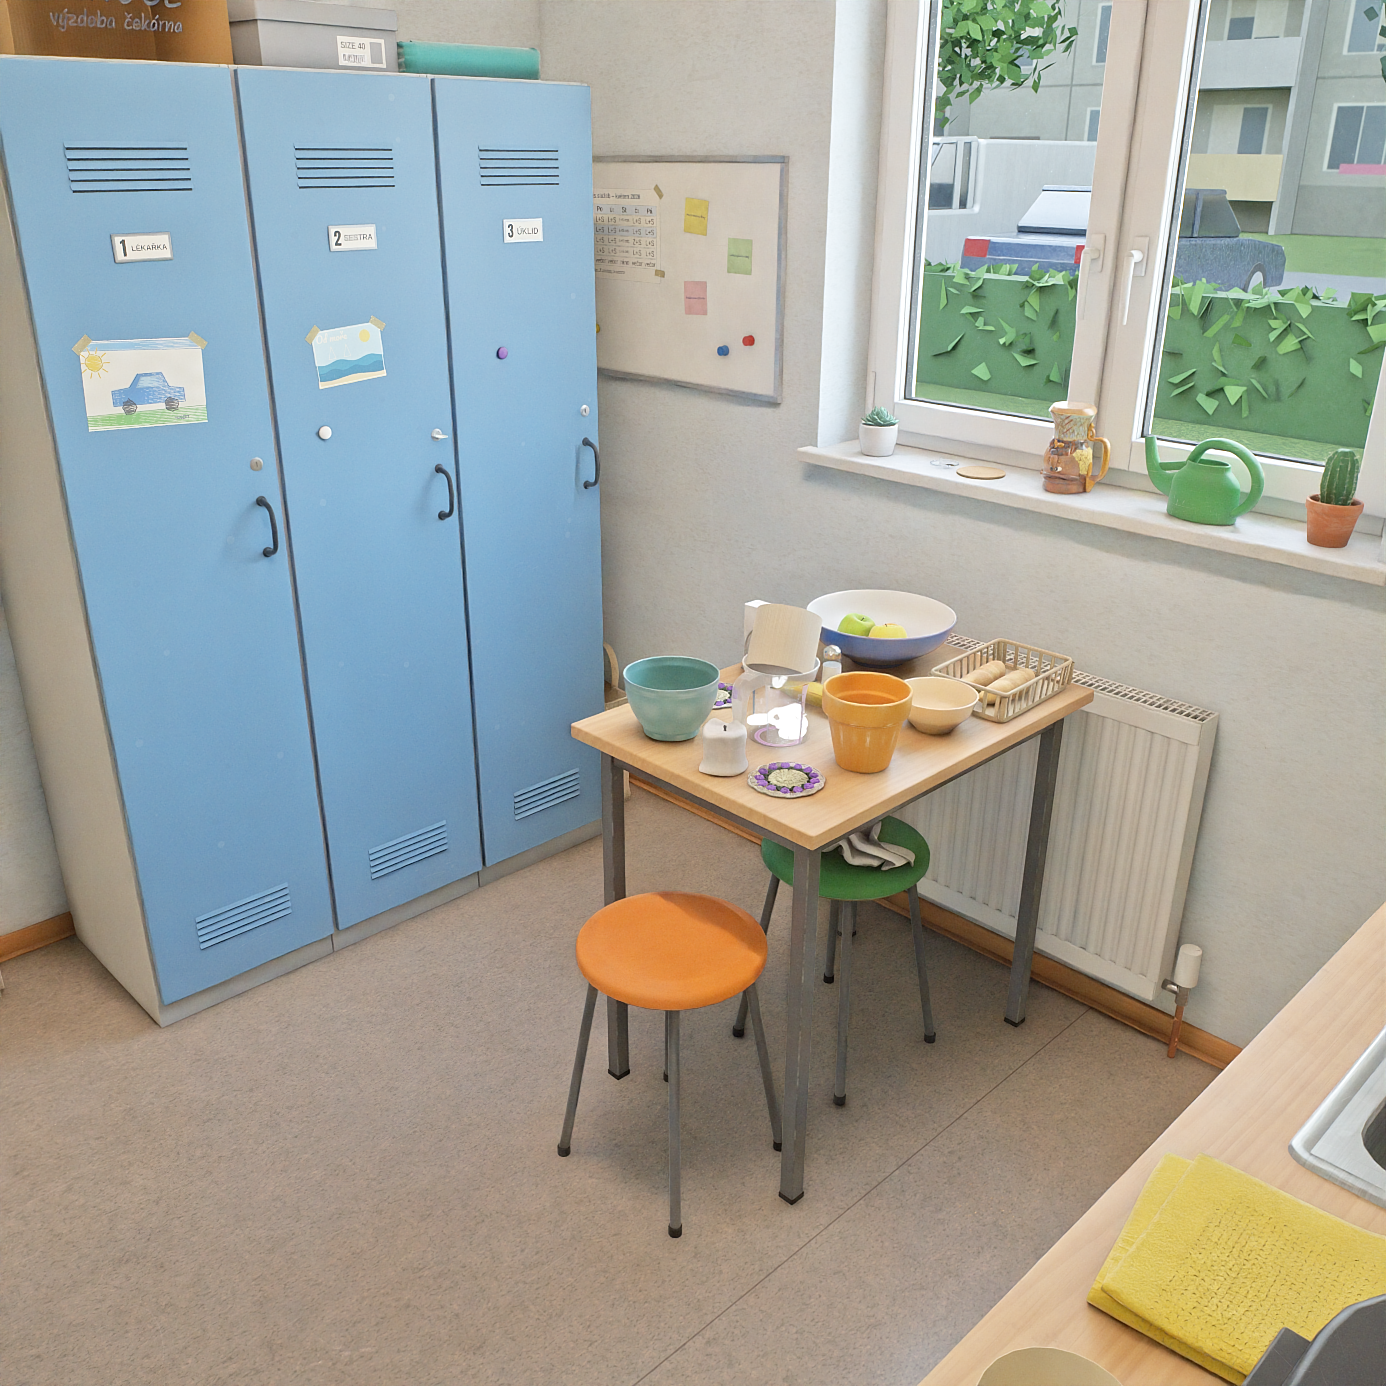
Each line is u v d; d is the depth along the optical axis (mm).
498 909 3030
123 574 2256
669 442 3191
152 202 2110
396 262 2455
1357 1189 995
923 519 2695
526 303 2694
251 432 2348
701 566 3231
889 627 2398
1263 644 2238
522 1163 2261
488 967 2812
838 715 1973
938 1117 2376
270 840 2628
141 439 2210
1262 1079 1121
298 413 2403
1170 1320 863
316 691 2604
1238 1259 910
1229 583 2252
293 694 2569
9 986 2731
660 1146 2302
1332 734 2193
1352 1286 884
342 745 2687
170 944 2533
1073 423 2415
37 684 2570
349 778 2723
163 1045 2554
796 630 2044
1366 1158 1028
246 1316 1953
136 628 2301
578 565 3009
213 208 2183
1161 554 2330
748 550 3095
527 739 3053
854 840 2320
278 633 2506
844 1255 2073
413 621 2724
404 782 2830
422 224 2471
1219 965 2475
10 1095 2411
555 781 3159
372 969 2801
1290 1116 1077
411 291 2496
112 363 2139
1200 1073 2492
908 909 3021
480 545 2791
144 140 2073
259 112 2190
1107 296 2414
